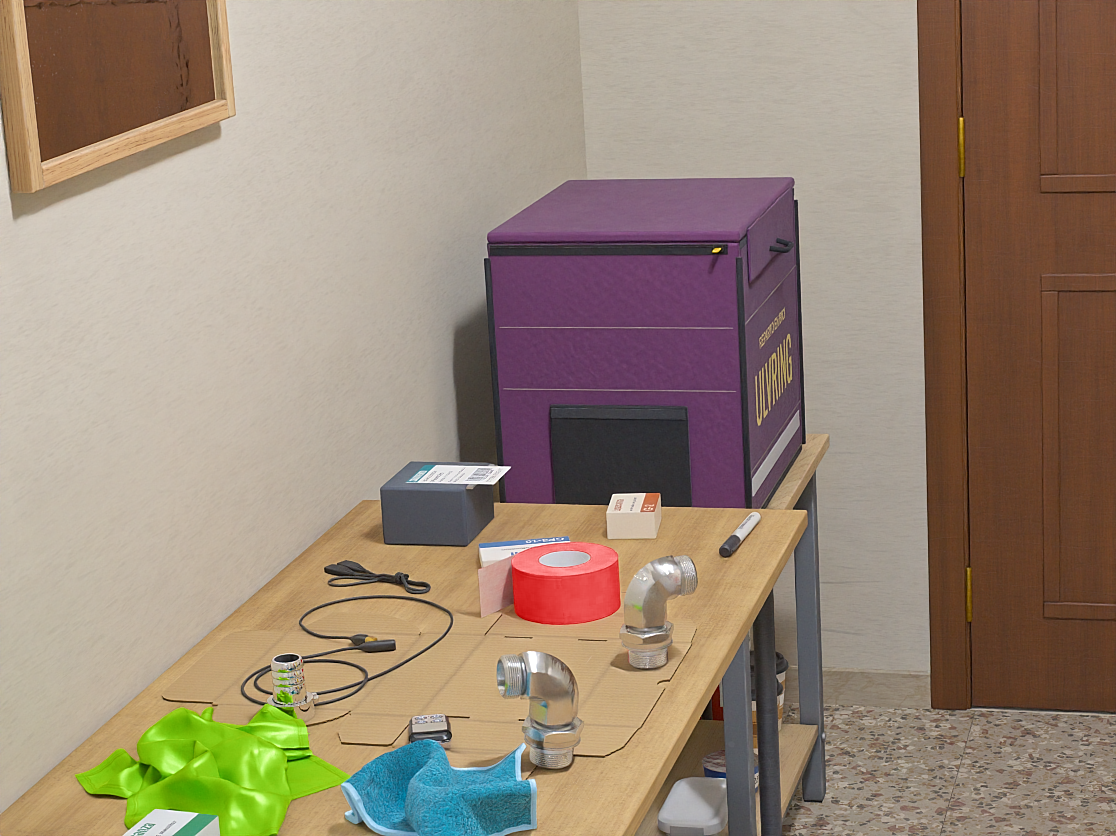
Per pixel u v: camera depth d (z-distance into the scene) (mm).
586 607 2739
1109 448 4267
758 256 3484
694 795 3651
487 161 3809
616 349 3461
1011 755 4242
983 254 4237
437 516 3042
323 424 3146
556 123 4185
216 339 2816
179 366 2719
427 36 3523
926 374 4305
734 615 2747
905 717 4435
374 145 3316
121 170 2573
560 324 3473
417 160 3488
